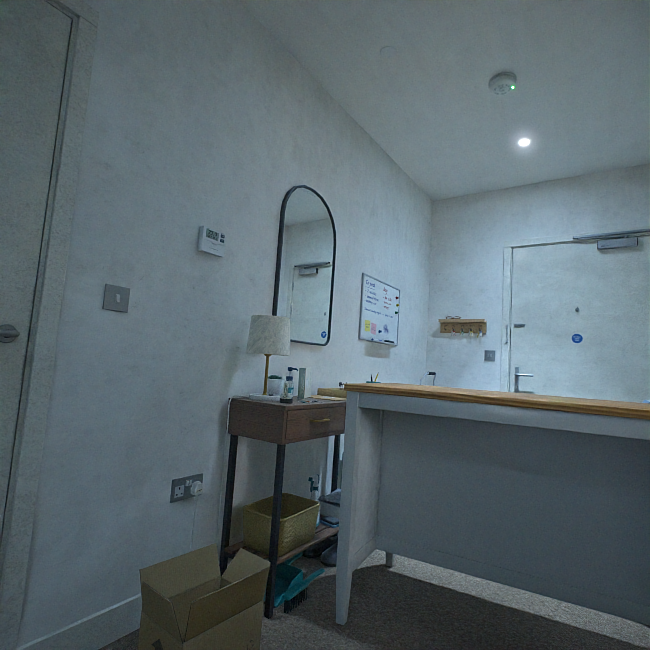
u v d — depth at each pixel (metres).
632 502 1.452
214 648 1.253
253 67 1.973
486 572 1.629
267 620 1.575
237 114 1.889
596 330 3.102
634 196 3.068
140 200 1.500
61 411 1.284
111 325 1.413
